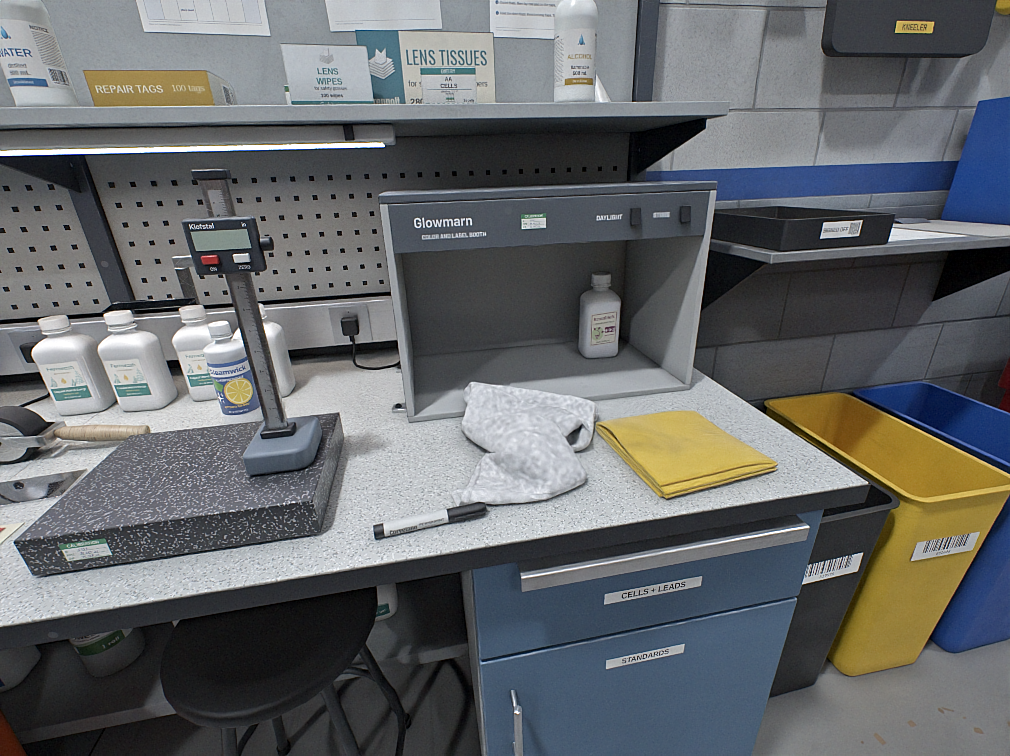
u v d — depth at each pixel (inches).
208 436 27.10
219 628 30.48
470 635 35.53
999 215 47.04
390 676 52.15
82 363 33.94
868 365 60.00
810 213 44.51
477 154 40.68
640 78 40.27
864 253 36.96
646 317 40.46
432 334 42.62
